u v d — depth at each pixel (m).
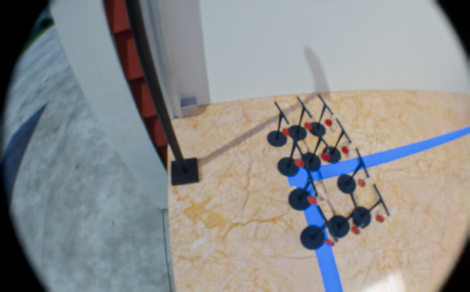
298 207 0.413
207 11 0.390
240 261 0.355
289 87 0.601
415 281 0.285
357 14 0.427
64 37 0.356
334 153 0.491
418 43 0.499
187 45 0.446
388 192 0.426
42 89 2.186
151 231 1.118
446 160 0.474
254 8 0.402
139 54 0.233
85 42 0.397
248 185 0.449
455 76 0.643
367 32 0.472
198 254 0.361
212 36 0.441
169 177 0.459
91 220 1.120
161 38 0.380
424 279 0.281
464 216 0.349
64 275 0.849
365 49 0.520
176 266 0.345
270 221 0.401
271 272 0.341
